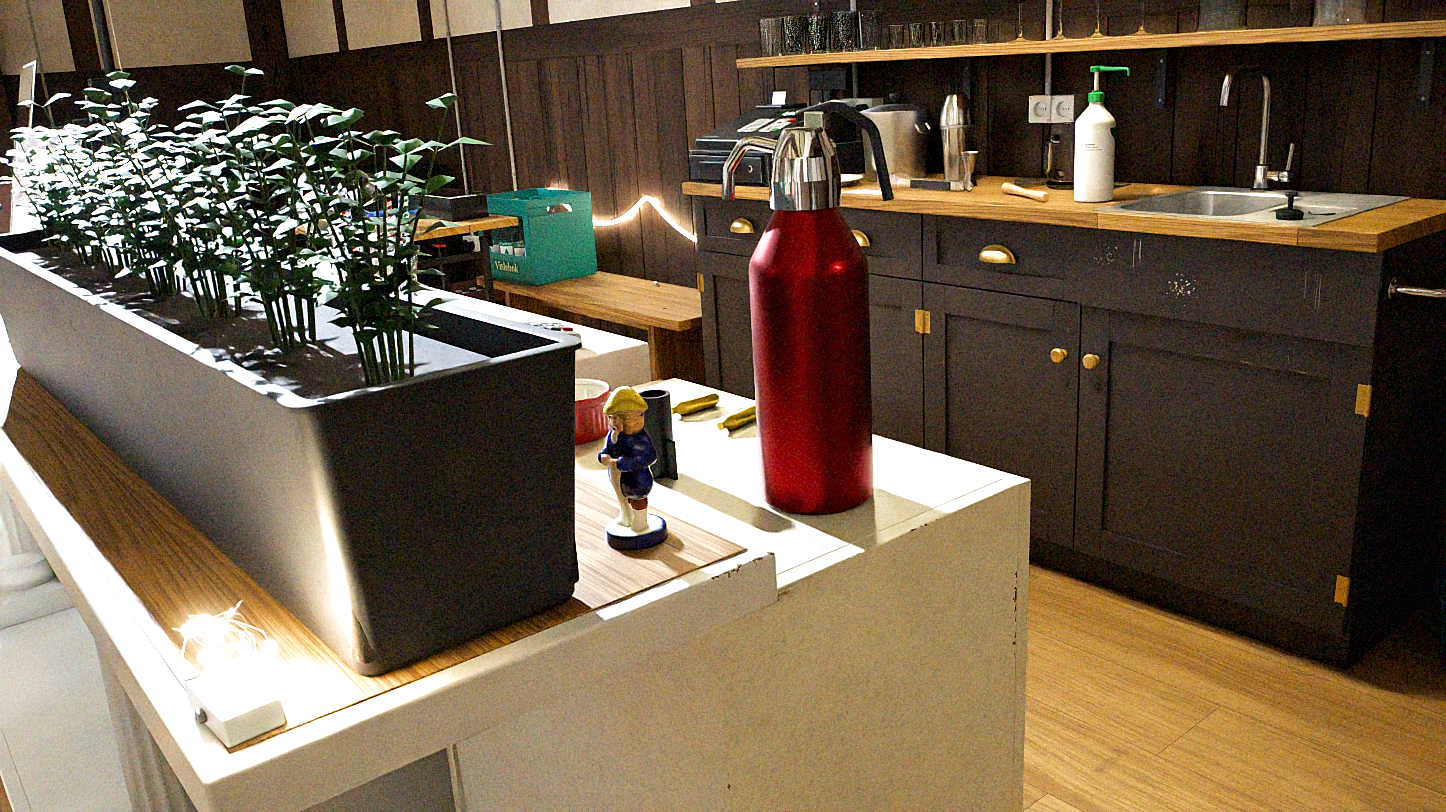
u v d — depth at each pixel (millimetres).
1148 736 2096
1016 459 2739
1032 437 2686
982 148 3158
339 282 685
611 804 997
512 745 1143
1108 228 2346
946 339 2822
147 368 829
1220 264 2203
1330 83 2408
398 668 652
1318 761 1989
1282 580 2273
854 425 926
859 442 934
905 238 2853
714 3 3885
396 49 5891
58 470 1040
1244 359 2223
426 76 5697
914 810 978
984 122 3133
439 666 652
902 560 901
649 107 4312
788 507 944
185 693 640
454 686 636
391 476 612
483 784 1235
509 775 1169
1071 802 1928
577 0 4516
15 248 1451
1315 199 2343
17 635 2317
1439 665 2260
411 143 699
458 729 643
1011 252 2599
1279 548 2263
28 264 1151
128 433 973
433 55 5583
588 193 4492
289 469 618
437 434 624
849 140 3342
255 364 758
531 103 4967
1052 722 2161
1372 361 2033
